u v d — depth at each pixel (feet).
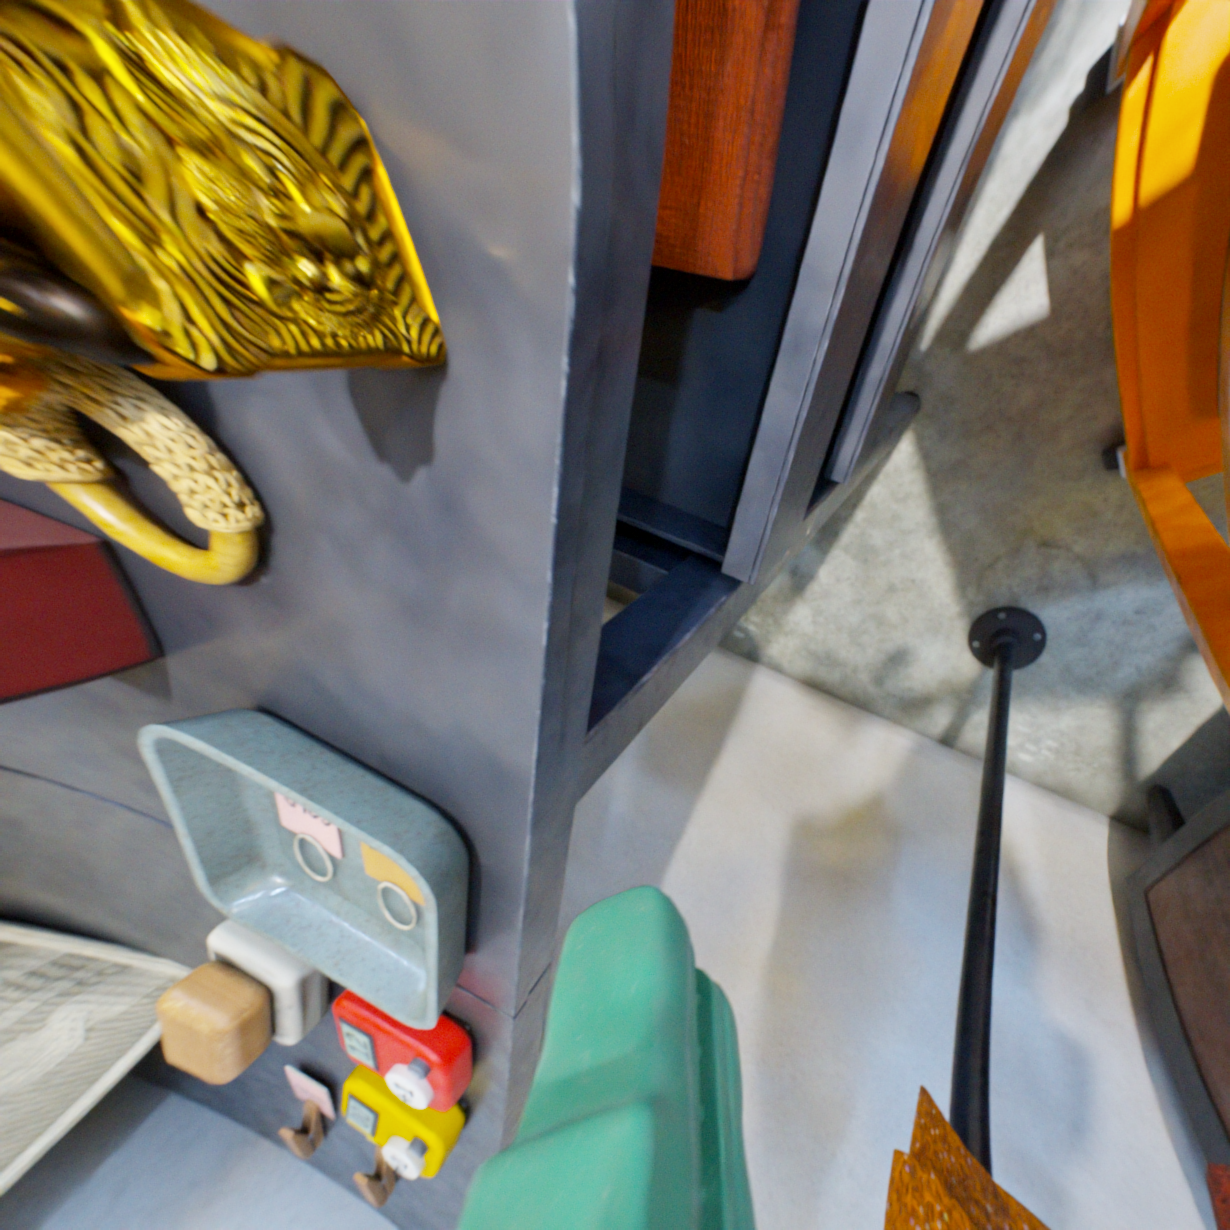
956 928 3.088
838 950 2.852
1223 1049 2.480
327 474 0.571
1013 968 2.986
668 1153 0.197
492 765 0.692
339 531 0.602
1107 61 2.489
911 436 3.374
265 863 0.999
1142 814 3.904
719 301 1.166
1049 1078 2.634
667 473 1.374
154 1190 1.957
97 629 0.779
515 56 0.363
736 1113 0.273
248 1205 1.935
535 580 0.535
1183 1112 2.702
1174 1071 2.611
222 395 0.573
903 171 0.956
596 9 0.356
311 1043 1.478
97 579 0.759
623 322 0.475
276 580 0.680
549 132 0.369
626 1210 0.176
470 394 0.471
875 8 0.813
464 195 0.404
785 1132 2.258
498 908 0.845
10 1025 1.445
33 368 0.531
